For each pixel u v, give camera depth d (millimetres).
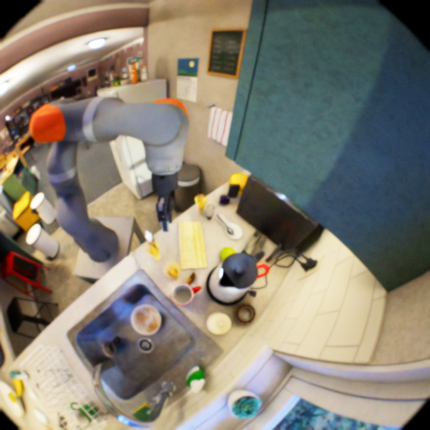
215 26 513
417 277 70
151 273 636
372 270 132
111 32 870
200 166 1679
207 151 1461
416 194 57
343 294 221
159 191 400
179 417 221
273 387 230
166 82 1160
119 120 260
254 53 94
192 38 666
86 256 790
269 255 673
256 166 193
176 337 637
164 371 445
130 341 587
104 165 2408
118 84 972
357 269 225
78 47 882
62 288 1205
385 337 74
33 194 1738
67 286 1236
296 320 318
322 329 204
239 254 488
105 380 340
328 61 58
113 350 533
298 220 575
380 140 69
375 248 119
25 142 2734
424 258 59
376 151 77
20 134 2397
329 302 248
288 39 63
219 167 1490
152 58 1001
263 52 88
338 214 144
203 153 1517
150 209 1941
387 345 63
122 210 1891
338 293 240
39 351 279
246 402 175
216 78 868
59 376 206
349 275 241
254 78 116
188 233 755
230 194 898
